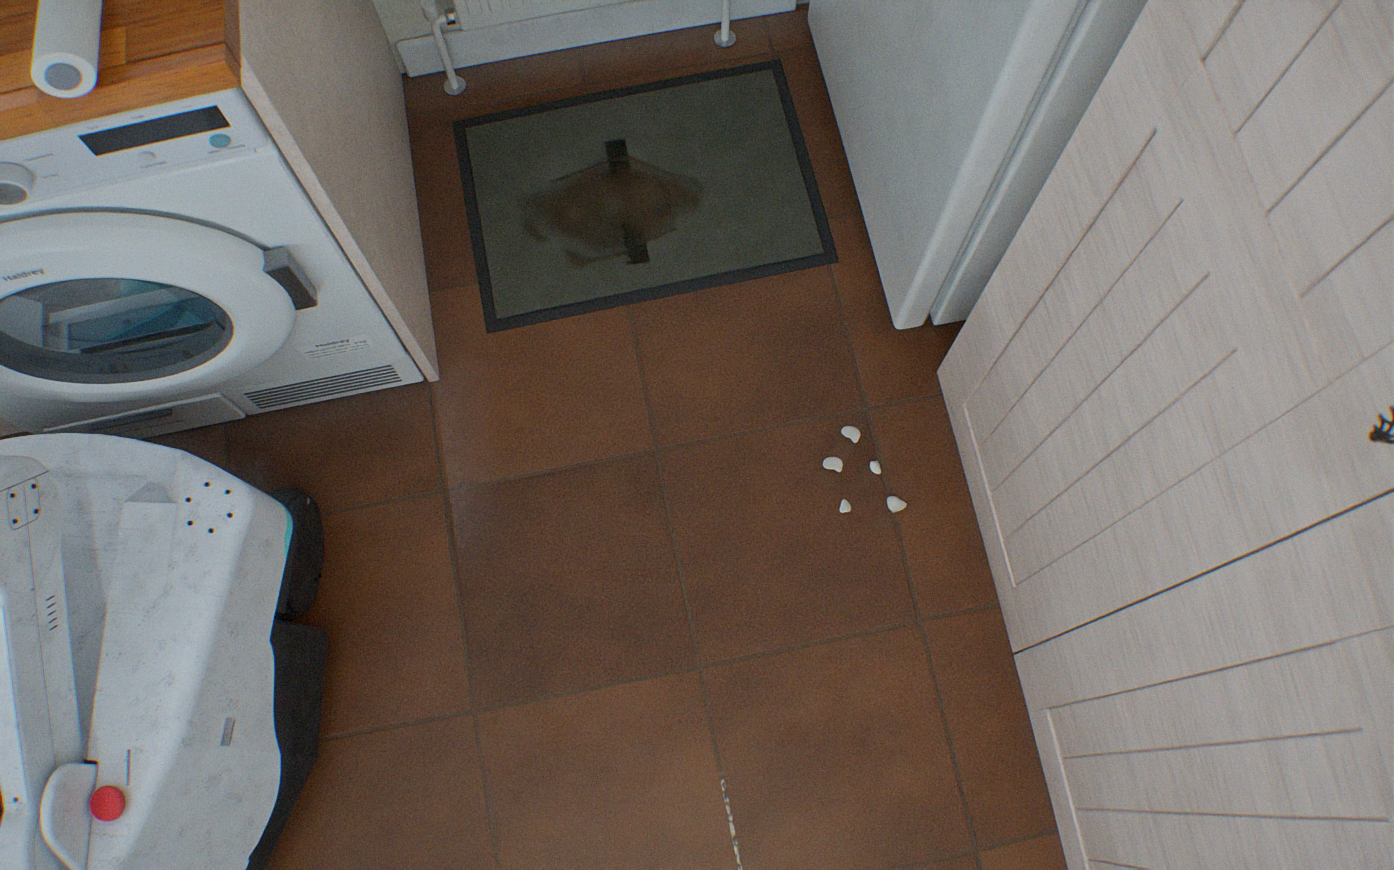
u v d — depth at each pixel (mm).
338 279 1399
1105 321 1152
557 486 1745
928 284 1614
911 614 1685
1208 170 890
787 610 1687
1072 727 1470
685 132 1924
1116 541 1217
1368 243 714
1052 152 1299
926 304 1687
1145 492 1132
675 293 1839
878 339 1817
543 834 1590
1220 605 1004
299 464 1755
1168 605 1113
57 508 1216
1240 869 1048
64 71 863
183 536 1335
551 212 1878
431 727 1635
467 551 1714
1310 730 888
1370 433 699
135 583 1317
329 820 1594
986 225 1461
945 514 1731
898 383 1795
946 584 1698
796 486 1744
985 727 1634
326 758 1620
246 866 1462
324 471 1752
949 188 1370
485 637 1675
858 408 1783
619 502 1737
